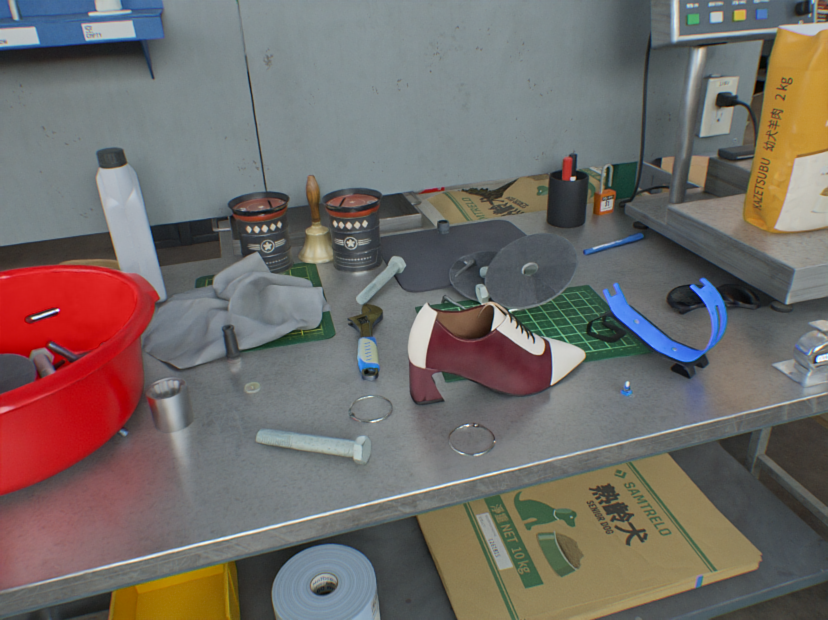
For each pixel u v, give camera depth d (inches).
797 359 33.98
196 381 36.15
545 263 40.38
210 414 33.42
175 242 144.25
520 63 51.70
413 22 48.12
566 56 52.50
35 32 37.00
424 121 51.59
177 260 137.87
